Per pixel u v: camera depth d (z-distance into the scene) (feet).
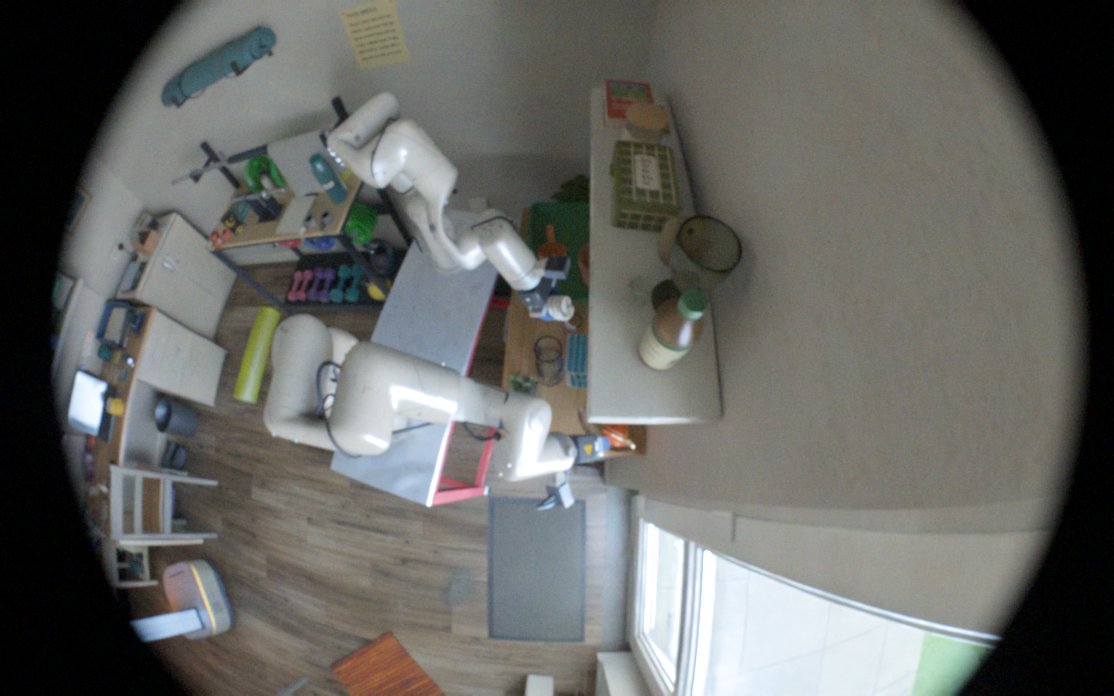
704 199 1.942
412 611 4.677
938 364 0.507
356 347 1.336
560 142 4.483
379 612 4.605
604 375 1.688
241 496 5.037
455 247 2.235
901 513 0.916
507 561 5.094
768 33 1.004
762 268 1.319
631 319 1.793
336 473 5.423
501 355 6.317
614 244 1.949
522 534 5.263
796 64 0.890
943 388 0.488
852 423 0.778
